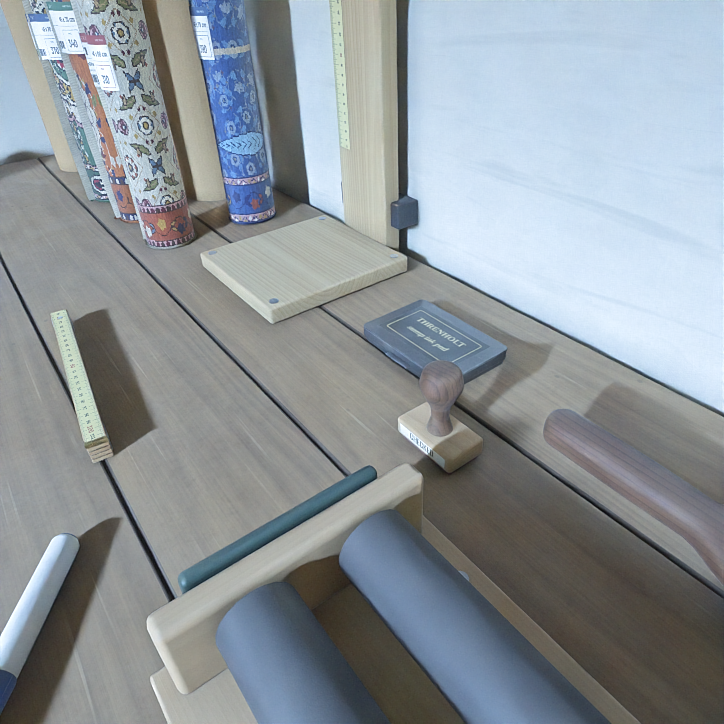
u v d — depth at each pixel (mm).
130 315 623
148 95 659
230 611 260
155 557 371
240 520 391
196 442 455
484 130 556
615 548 360
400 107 640
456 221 638
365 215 707
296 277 635
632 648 309
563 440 372
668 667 300
